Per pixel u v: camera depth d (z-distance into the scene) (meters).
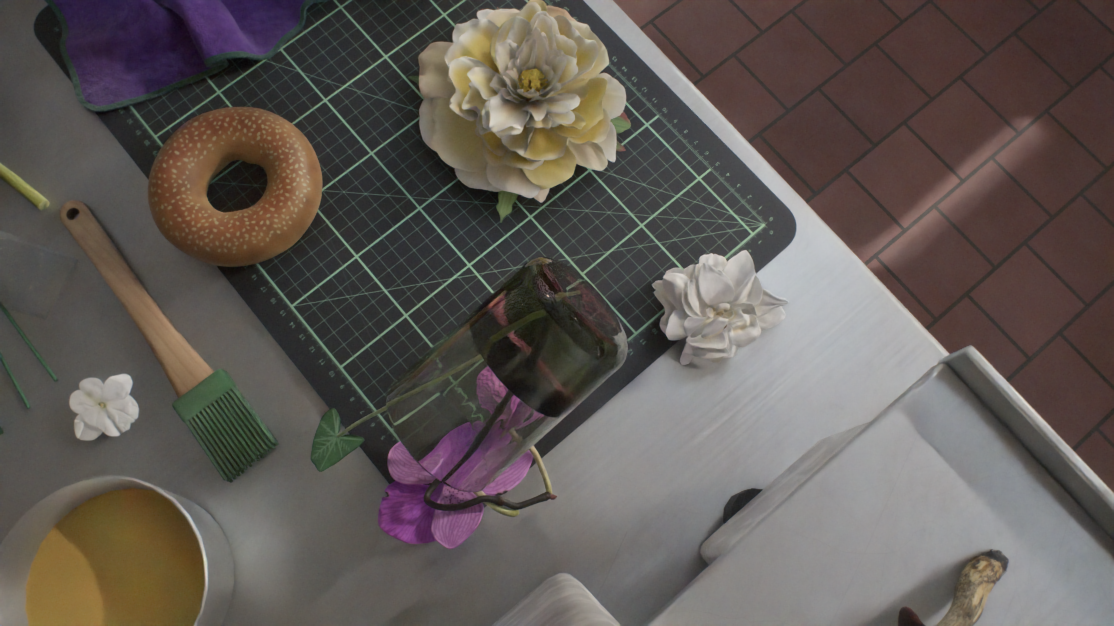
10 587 0.433
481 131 0.498
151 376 0.507
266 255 0.503
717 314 0.500
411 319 0.514
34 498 0.487
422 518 0.460
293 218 0.500
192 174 0.506
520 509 0.489
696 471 0.496
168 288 0.521
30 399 0.502
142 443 0.496
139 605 0.443
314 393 0.505
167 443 0.496
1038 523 0.382
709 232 0.531
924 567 0.376
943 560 0.377
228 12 0.547
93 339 0.512
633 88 0.557
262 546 0.482
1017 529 0.381
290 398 0.504
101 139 0.546
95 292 0.520
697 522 0.489
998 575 0.363
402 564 0.481
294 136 0.512
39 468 0.492
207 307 0.518
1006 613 0.371
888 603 0.372
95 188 0.537
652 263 0.526
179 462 0.494
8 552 0.428
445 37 0.565
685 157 0.544
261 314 0.514
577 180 0.539
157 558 0.449
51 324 0.514
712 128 0.554
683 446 0.500
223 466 0.483
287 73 0.556
